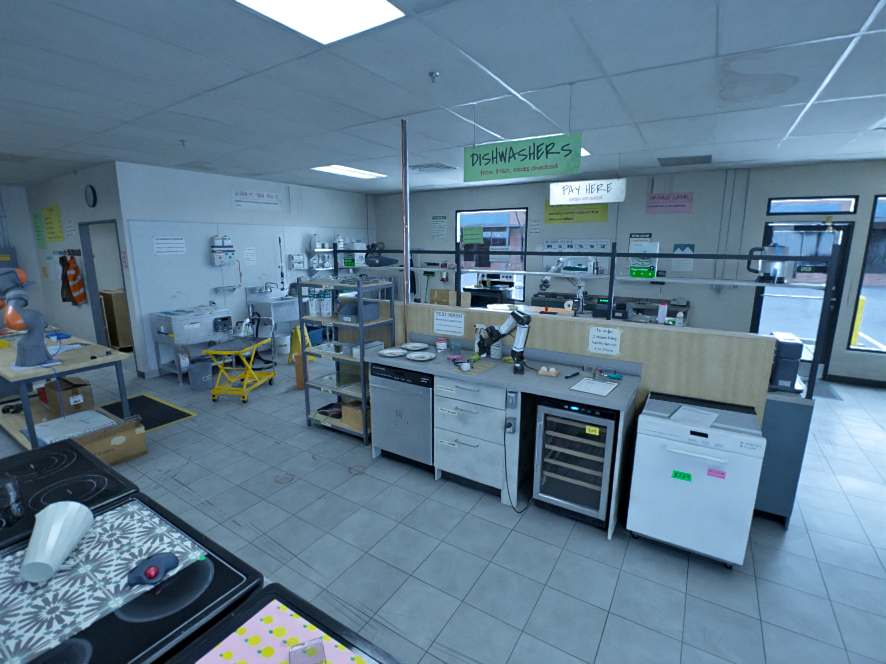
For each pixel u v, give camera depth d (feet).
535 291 24.851
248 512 9.348
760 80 8.561
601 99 9.937
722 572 7.555
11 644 2.975
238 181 21.319
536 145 9.574
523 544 8.368
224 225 20.948
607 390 8.457
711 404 8.427
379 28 6.643
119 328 22.532
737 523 7.101
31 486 5.032
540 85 9.092
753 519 9.026
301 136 13.407
